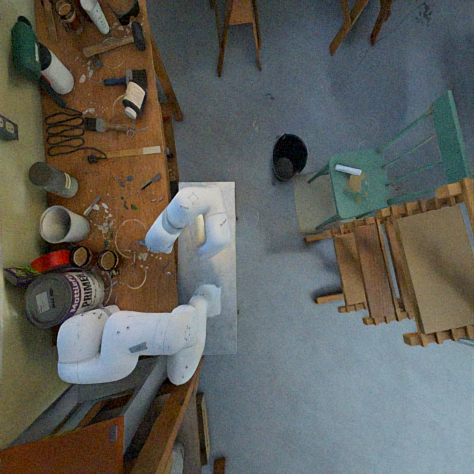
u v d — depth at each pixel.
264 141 2.004
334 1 2.167
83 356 0.483
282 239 1.906
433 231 0.902
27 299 0.801
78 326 0.478
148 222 1.034
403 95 2.074
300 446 1.731
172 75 2.054
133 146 1.074
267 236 1.906
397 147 2.018
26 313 0.800
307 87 2.069
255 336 1.811
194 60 2.076
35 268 0.874
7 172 0.890
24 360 0.862
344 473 1.719
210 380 1.768
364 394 1.782
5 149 0.896
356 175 1.510
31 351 0.891
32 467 0.611
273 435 1.735
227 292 1.047
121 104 1.096
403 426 1.764
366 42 2.127
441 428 1.769
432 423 1.771
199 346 0.727
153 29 2.099
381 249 1.200
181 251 1.065
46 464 0.612
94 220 1.030
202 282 1.046
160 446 0.676
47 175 0.896
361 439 1.747
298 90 2.064
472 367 1.823
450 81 2.096
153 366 0.882
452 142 1.117
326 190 1.962
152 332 0.479
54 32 1.110
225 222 0.630
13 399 0.811
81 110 1.088
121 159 1.065
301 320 1.833
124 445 0.688
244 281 1.859
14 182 0.912
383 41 2.130
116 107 1.094
